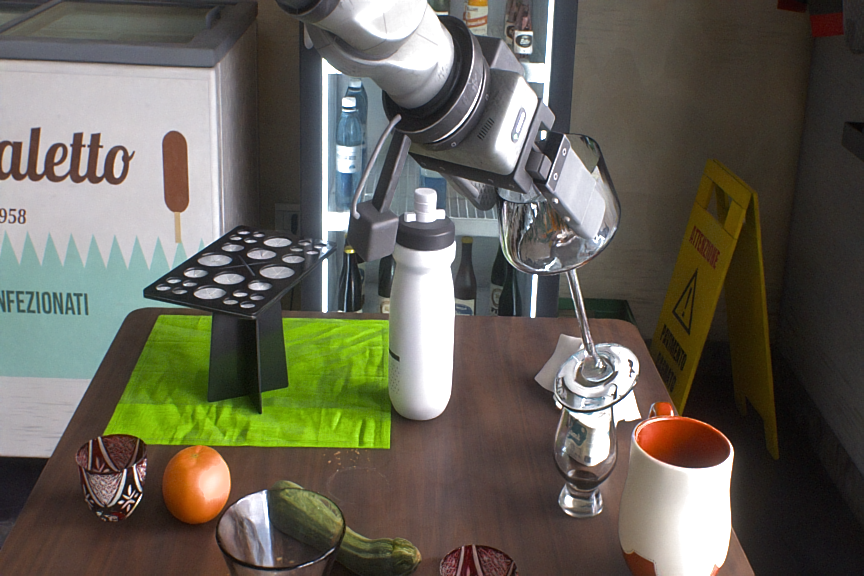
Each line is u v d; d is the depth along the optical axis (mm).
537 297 2437
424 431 1177
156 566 947
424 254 1133
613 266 3141
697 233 2820
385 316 1443
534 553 990
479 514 1041
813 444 2870
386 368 1305
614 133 3029
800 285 3018
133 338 1347
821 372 2849
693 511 883
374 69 619
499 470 1114
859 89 2651
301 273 1170
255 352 1178
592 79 2984
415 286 1147
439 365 1174
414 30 601
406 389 1178
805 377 2963
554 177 690
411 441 1157
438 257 1138
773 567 2401
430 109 693
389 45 595
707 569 899
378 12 590
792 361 3066
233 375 1211
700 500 882
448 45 643
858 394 2611
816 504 2637
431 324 1155
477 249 3008
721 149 3049
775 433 2789
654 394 1280
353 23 582
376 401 1230
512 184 685
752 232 2646
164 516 1014
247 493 1054
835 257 2774
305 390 1245
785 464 2799
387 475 1095
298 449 1132
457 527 1020
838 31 2625
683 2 2930
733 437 2911
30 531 983
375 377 1282
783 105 3017
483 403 1240
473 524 1026
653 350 2957
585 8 2929
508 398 1254
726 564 989
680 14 2939
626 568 976
